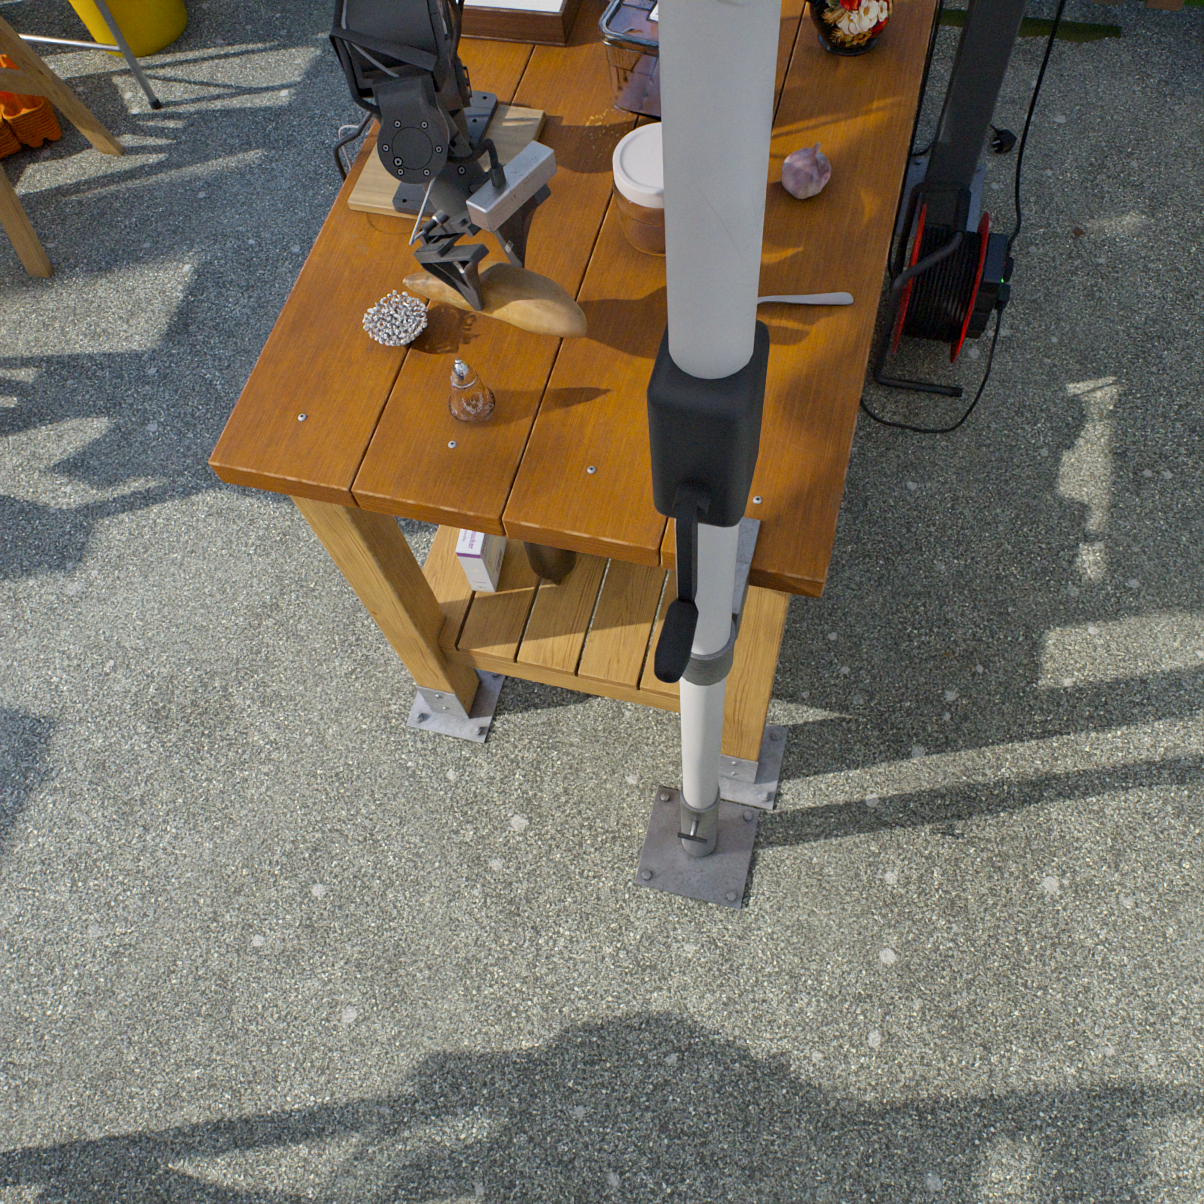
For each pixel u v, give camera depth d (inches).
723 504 25.90
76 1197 62.68
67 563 81.94
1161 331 84.25
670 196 18.68
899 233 90.22
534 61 51.97
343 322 45.57
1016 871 67.02
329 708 75.15
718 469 24.51
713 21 15.10
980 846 67.85
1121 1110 60.86
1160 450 79.55
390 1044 65.15
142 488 84.52
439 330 45.01
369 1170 62.22
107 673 77.58
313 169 98.91
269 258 94.39
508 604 64.58
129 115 103.98
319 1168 62.45
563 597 64.52
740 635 48.92
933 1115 61.42
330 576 79.81
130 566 81.43
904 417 82.41
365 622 77.92
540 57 52.07
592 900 68.07
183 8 108.56
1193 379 82.08
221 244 95.55
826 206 46.53
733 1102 62.44
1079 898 66.05
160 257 95.37
